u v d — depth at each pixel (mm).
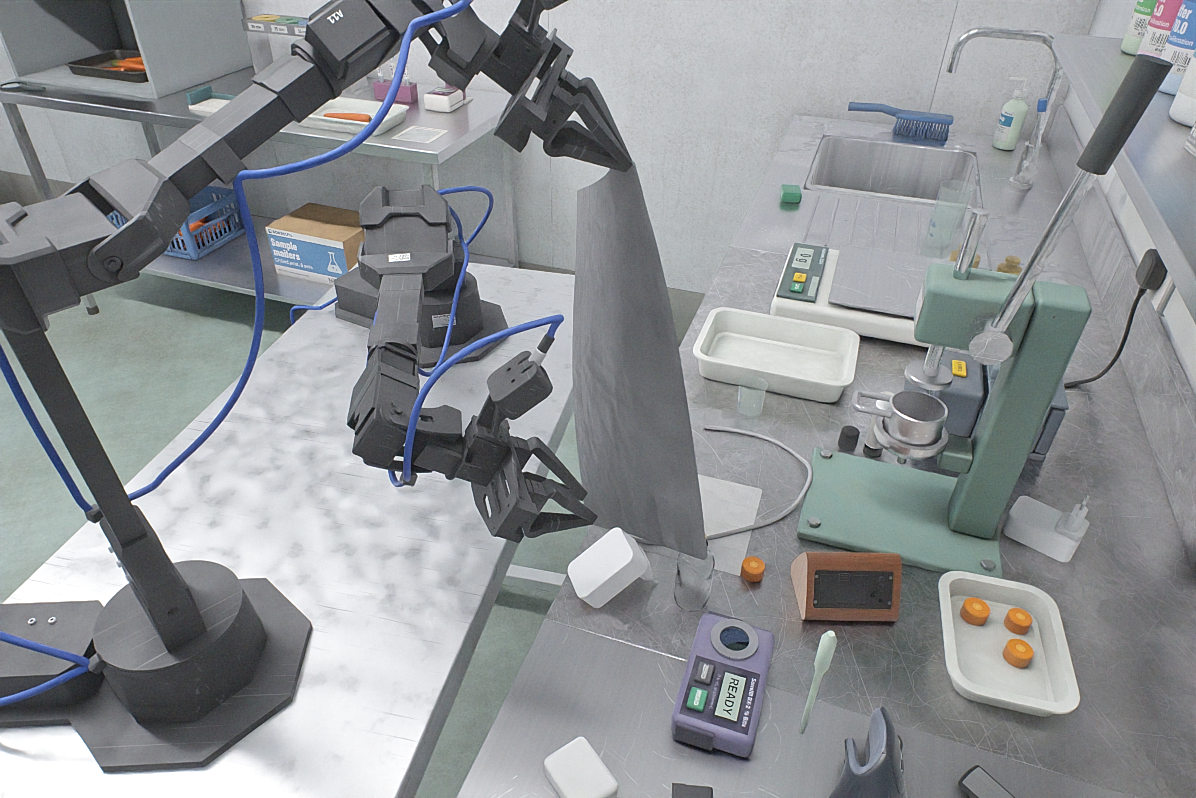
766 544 954
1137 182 731
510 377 670
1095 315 1412
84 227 513
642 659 821
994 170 2002
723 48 2361
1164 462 1059
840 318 1314
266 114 561
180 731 700
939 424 884
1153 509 1011
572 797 680
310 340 1242
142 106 2481
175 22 2549
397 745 702
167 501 947
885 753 677
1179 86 871
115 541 638
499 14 2529
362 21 560
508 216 2850
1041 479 1055
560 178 2775
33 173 2798
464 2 573
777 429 1135
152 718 703
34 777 674
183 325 3074
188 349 2937
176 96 2573
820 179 2260
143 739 694
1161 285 1097
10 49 2649
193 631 688
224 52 2762
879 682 802
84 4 2857
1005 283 796
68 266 497
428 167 2242
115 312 3148
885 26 2189
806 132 2229
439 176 2936
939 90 2231
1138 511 1008
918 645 839
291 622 796
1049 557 943
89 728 701
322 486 972
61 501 2281
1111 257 1446
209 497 953
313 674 759
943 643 841
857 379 1240
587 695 786
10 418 2590
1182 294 585
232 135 552
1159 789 716
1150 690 799
